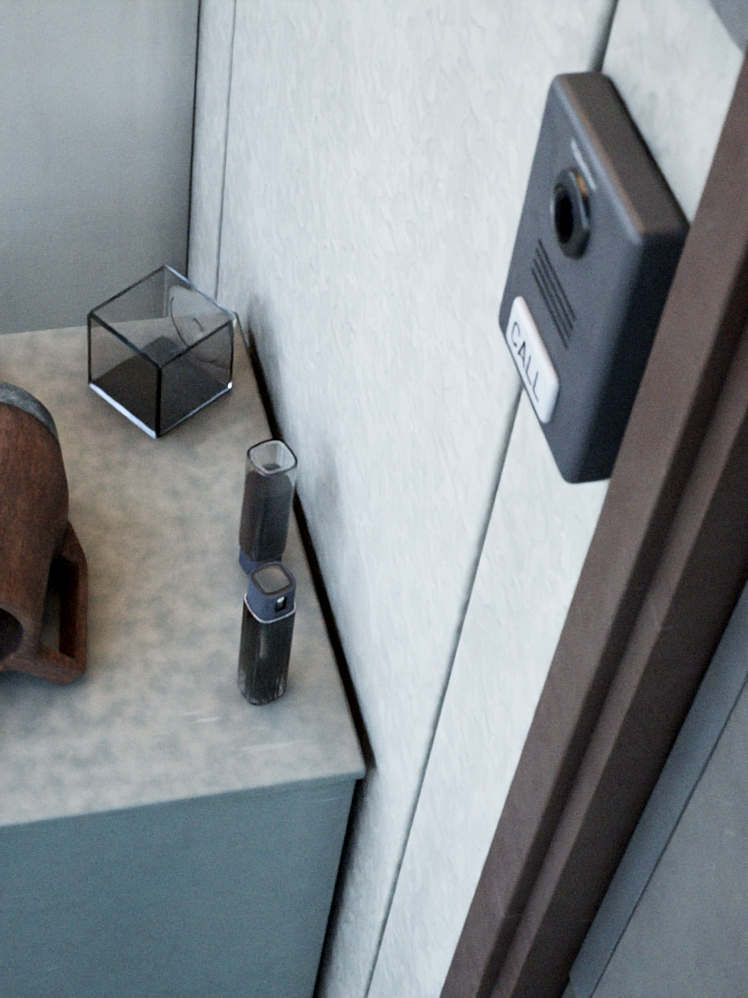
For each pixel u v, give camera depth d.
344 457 1.150
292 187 1.205
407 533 1.019
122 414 1.330
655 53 0.613
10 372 1.346
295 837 1.213
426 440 0.958
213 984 1.368
